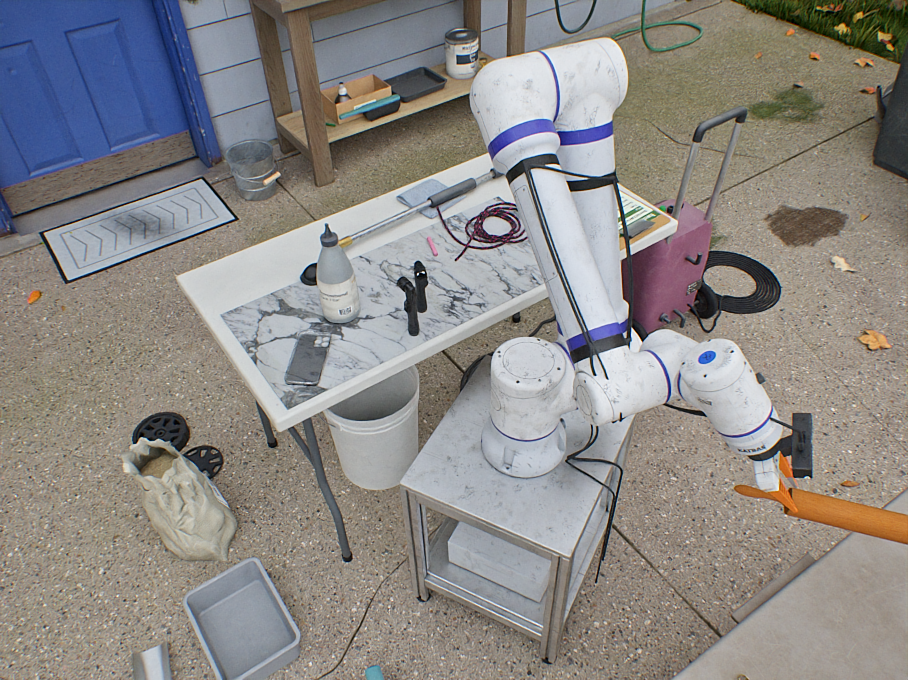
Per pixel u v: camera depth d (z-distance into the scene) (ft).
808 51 14.625
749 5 16.303
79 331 9.652
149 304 9.983
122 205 11.578
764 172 11.769
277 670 6.544
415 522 5.992
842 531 7.366
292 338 5.944
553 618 5.987
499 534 5.504
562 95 4.510
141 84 11.315
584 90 4.546
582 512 5.477
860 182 11.499
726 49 14.803
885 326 9.322
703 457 8.017
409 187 7.405
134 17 10.728
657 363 4.287
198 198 11.662
